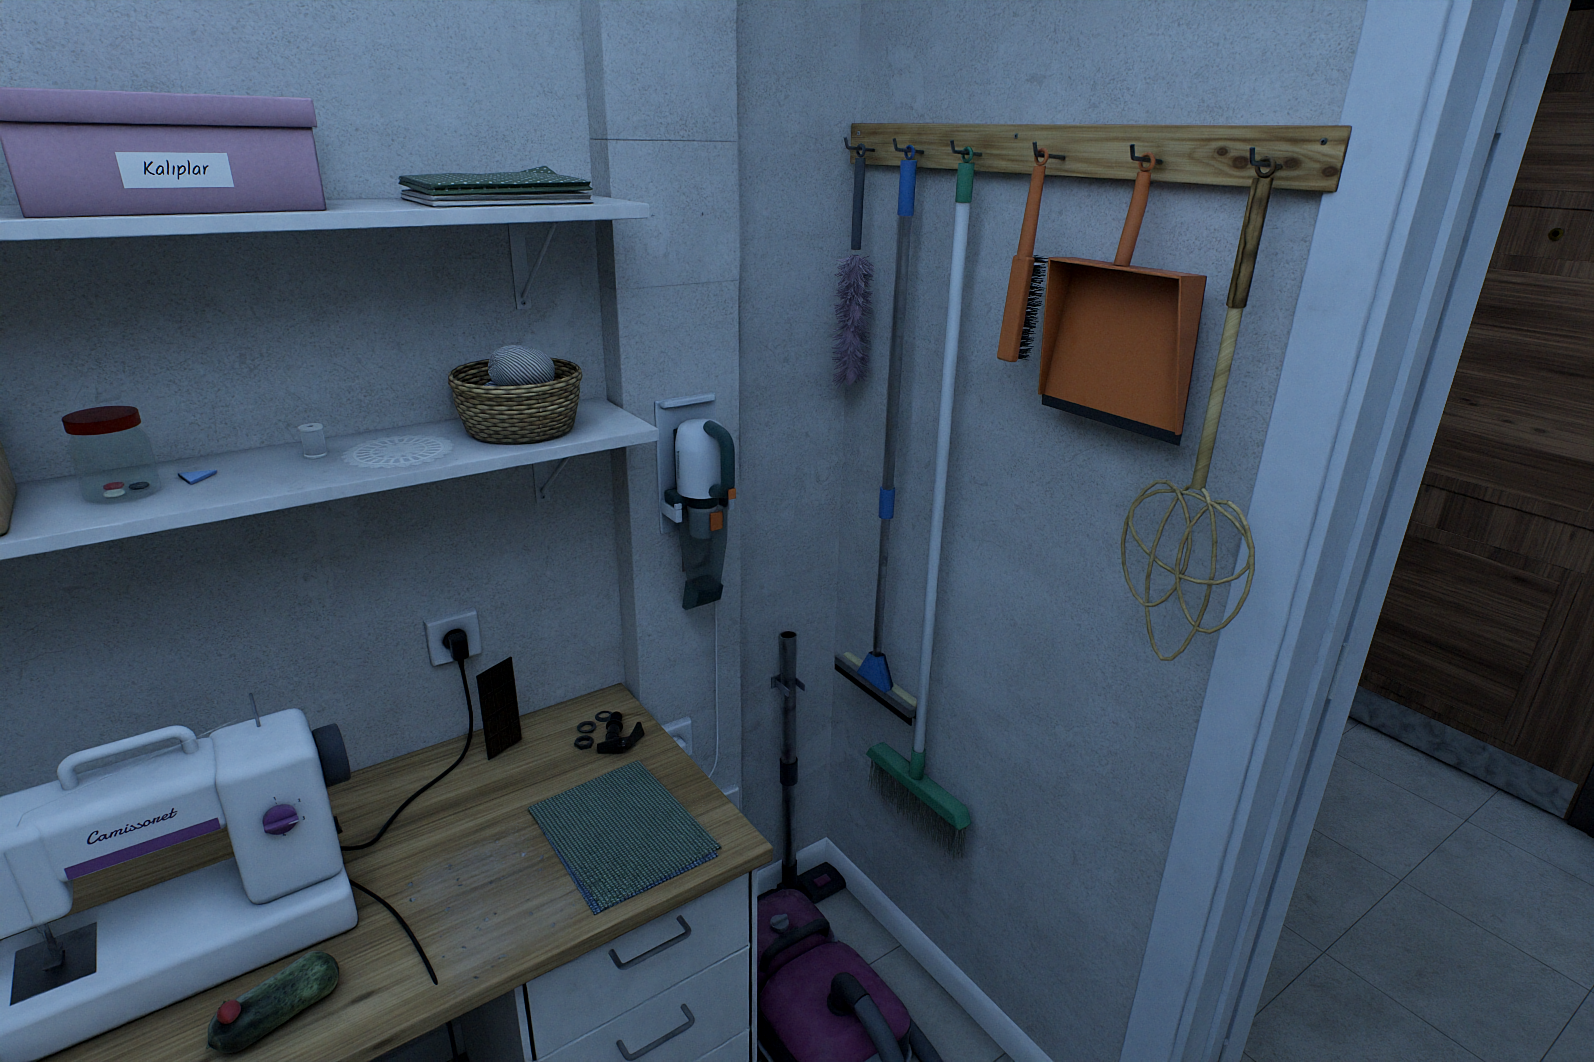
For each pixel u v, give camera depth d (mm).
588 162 1419
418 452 1269
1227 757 1301
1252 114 1097
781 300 1714
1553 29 1001
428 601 1508
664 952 1364
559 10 1322
